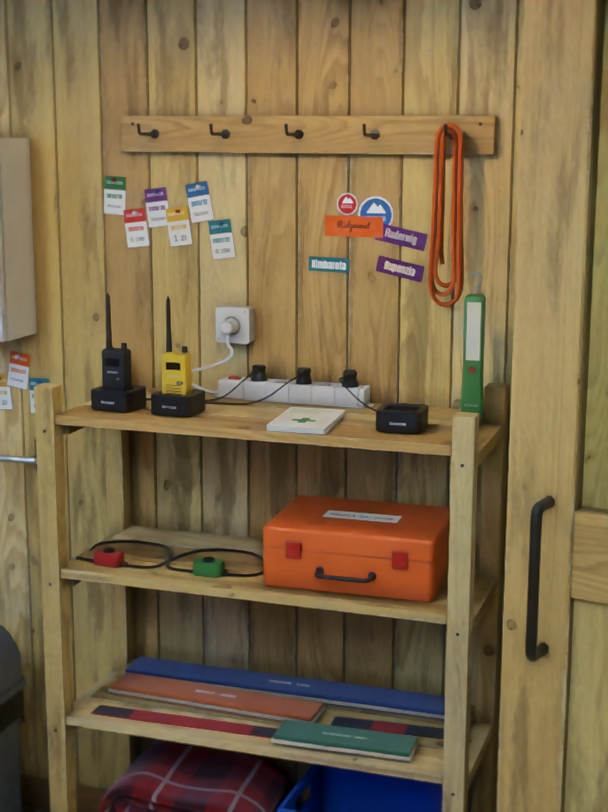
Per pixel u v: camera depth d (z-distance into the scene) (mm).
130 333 3104
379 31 2784
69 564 2893
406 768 2694
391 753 2723
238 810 2918
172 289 3048
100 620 3282
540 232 1977
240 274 2989
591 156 1924
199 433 2692
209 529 3137
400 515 2811
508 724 2150
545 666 2096
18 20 3042
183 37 2924
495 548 2864
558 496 2034
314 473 3025
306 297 2949
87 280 3113
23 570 3327
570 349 1983
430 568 2644
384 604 2654
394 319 2894
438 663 3018
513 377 2041
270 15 2853
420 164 2811
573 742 2104
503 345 2829
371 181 2852
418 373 2901
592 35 1885
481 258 2808
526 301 2008
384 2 2770
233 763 3117
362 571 2686
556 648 2080
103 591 3263
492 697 2932
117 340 3119
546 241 1974
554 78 1925
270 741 2811
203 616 3193
